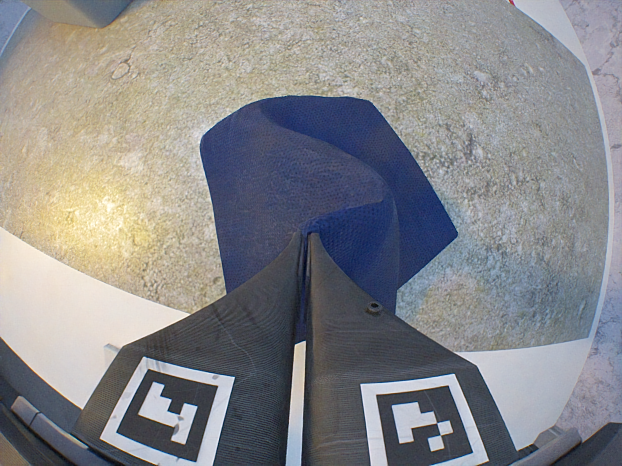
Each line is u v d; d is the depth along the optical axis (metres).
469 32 0.202
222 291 0.191
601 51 0.165
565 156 0.204
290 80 0.195
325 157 0.145
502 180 0.199
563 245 0.201
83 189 0.189
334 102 0.187
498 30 0.204
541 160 0.202
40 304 0.186
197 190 0.192
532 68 0.204
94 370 0.188
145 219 0.190
